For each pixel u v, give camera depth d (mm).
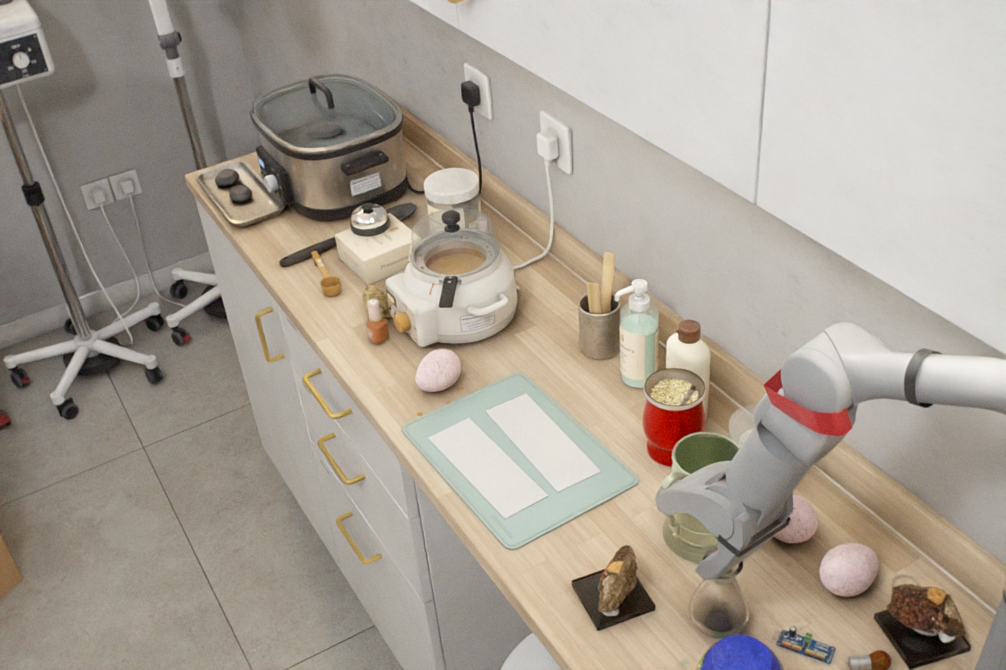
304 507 2559
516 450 1551
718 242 1518
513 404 1629
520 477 1506
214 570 2612
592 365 1691
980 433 1207
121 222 3433
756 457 1047
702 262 1571
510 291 1751
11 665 2439
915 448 1312
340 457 1997
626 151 1642
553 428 1579
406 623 2017
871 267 797
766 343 1505
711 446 1359
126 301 3567
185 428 3041
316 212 2098
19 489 2904
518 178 1997
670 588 1335
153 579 2606
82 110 3198
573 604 1330
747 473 1064
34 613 2555
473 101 1985
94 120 3230
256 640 2435
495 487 1495
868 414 1367
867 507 1405
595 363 1694
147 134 3333
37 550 2718
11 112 3099
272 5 2928
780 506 1092
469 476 1517
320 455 2157
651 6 916
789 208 855
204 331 3405
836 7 734
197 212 3546
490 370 1705
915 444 1309
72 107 3179
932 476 1303
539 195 1948
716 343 1616
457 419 1616
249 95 3435
